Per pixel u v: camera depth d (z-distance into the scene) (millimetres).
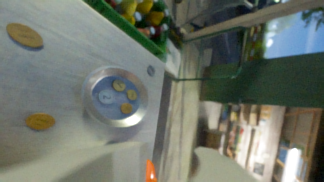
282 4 1053
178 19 1510
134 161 66
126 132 229
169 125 1715
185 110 2074
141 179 81
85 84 149
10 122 114
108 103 186
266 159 4199
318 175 1524
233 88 2169
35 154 131
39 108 129
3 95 109
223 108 4781
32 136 128
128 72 199
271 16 1126
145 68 245
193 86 2205
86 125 170
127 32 587
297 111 3309
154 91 279
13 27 107
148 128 281
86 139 172
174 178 2118
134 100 231
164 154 1730
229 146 2714
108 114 192
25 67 117
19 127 119
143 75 243
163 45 753
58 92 140
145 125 271
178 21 1516
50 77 132
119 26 549
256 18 1172
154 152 1510
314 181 1593
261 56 12570
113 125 191
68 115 151
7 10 104
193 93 2254
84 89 149
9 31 105
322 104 1517
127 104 216
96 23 161
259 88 1930
